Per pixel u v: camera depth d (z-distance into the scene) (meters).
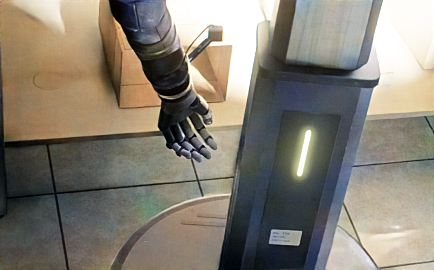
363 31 1.319
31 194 2.334
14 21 2.440
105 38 2.375
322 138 1.414
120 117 2.254
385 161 2.627
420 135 2.728
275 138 1.411
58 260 2.207
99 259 2.228
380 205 2.504
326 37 1.321
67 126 2.204
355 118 1.402
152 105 2.297
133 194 2.389
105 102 2.282
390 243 2.415
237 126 2.308
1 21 2.431
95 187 2.384
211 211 2.032
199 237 1.975
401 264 2.372
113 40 2.262
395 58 2.595
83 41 2.429
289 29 1.311
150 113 2.281
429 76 2.563
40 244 2.231
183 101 1.675
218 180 2.471
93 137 2.202
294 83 1.348
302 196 1.487
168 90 1.636
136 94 2.315
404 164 2.631
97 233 2.282
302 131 1.403
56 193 2.352
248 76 2.438
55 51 2.384
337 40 1.325
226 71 2.316
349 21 1.307
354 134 1.429
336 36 1.321
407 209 2.510
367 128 2.712
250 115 1.409
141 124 2.249
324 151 1.431
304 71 1.340
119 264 1.893
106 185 2.395
